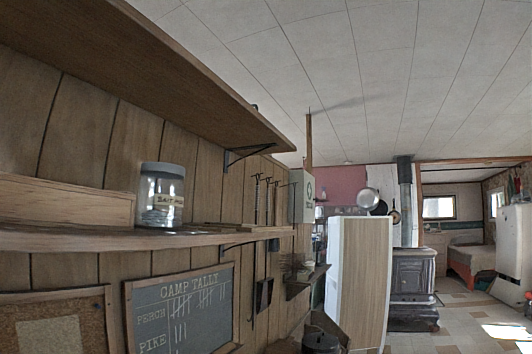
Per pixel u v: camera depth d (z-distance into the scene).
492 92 1.195
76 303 0.310
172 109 0.495
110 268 0.397
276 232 0.611
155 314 0.470
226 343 0.704
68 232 0.180
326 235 3.539
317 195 3.720
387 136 2.298
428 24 0.824
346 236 1.734
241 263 0.853
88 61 0.297
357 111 1.816
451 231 4.573
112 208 0.274
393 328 2.153
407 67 1.176
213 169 0.733
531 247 1.940
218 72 1.377
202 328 0.610
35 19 0.181
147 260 0.485
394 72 1.247
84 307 0.322
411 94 1.457
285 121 2.108
